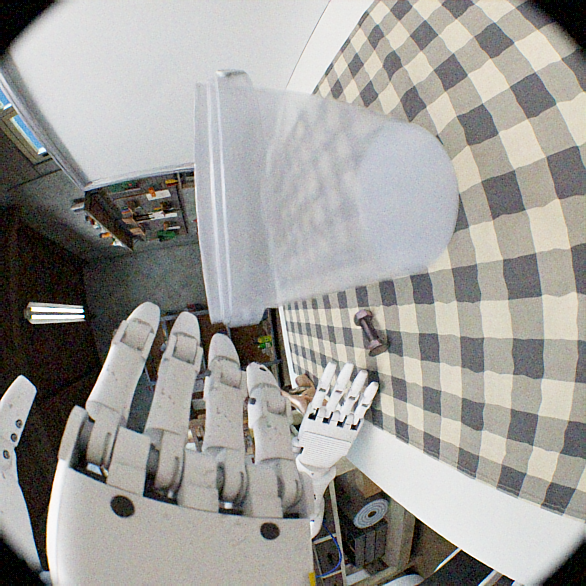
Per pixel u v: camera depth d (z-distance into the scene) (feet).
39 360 6.087
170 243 12.400
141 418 13.260
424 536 3.935
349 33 0.766
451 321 0.700
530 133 0.336
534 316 0.435
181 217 9.112
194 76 1.240
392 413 1.030
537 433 0.399
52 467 3.920
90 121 1.254
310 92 1.239
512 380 0.497
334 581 3.298
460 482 0.640
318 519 1.175
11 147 2.329
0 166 2.527
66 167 1.547
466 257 0.614
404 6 0.449
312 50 1.086
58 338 7.900
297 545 0.179
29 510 2.442
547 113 0.270
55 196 4.835
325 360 1.665
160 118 1.561
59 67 0.637
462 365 0.662
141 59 0.931
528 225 0.419
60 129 1.150
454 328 0.690
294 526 0.197
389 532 4.267
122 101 1.220
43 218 5.546
